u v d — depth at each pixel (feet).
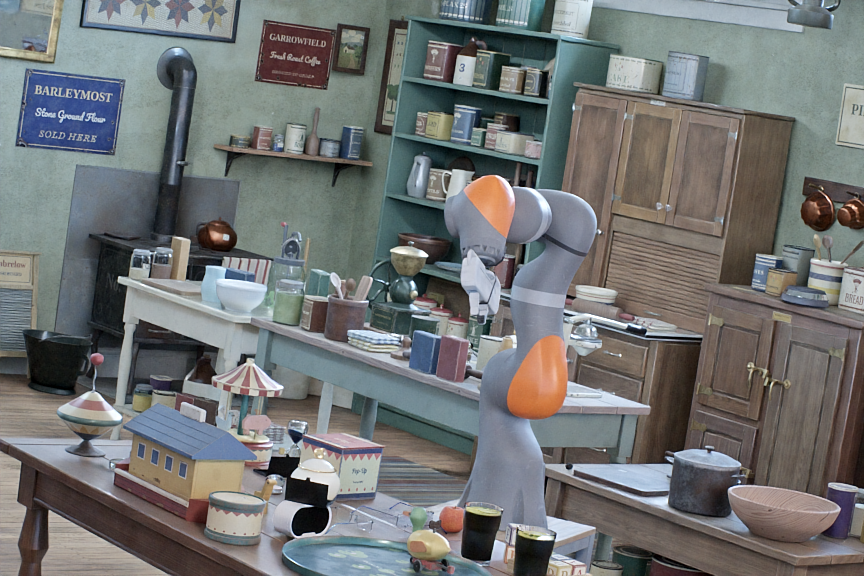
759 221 31.026
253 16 37.119
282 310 26.705
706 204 30.934
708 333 29.935
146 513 15.852
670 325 30.722
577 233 18.037
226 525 15.292
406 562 15.509
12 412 32.218
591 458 31.061
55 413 32.678
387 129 38.409
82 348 34.173
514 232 17.491
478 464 18.376
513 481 18.217
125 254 35.166
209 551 15.178
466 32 36.777
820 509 21.121
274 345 26.861
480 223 16.900
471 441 34.472
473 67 35.501
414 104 36.445
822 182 30.632
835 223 30.509
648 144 31.891
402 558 15.614
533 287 18.136
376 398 25.244
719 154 30.777
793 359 28.724
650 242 31.862
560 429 23.886
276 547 15.429
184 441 16.011
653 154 31.802
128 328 29.558
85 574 23.688
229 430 18.489
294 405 36.663
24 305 35.185
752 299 29.330
